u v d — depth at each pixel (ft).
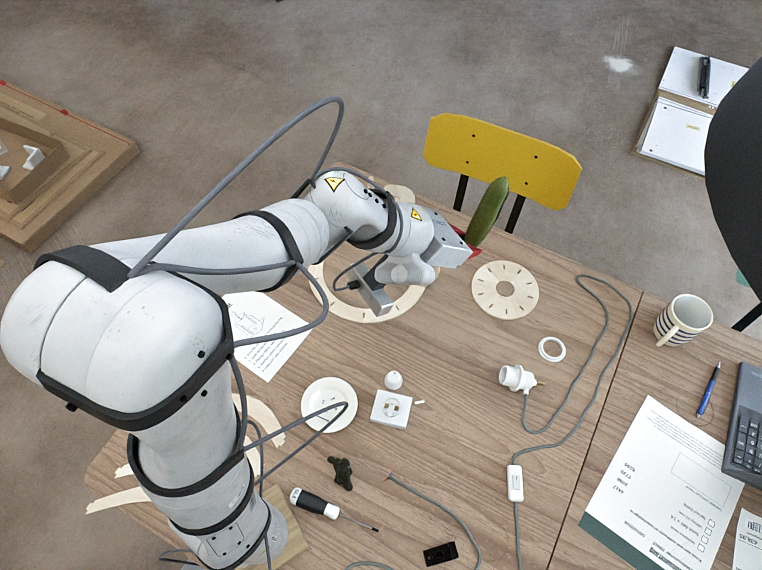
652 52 9.079
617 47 9.140
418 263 2.314
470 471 3.185
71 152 7.429
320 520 3.040
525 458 3.227
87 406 0.924
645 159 7.813
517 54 9.020
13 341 0.936
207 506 1.502
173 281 1.010
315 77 8.675
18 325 0.927
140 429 0.957
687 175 7.660
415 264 2.320
